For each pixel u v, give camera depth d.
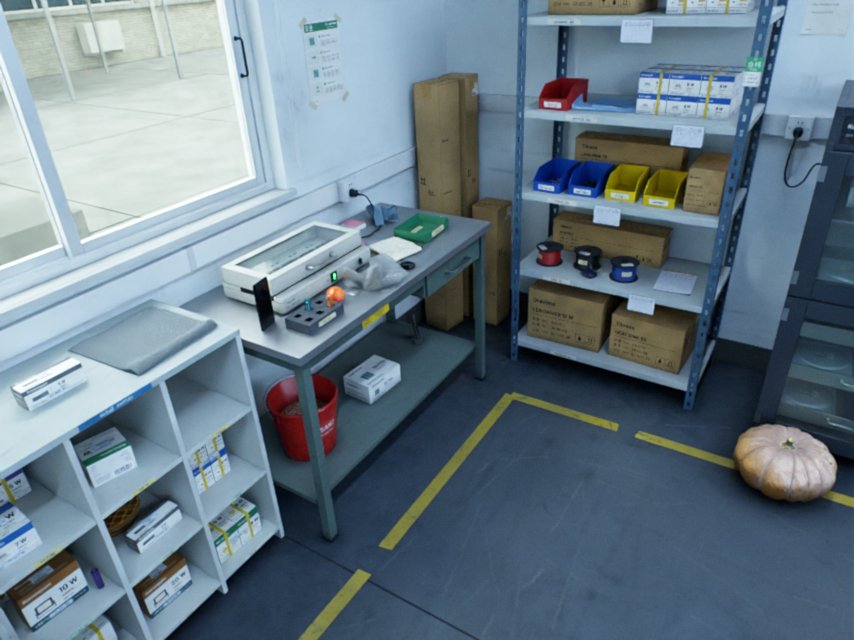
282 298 1.994
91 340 1.785
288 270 2.039
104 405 1.527
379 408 2.564
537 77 2.945
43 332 1.738
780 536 2.148
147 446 1.805
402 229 2.587
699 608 1.928
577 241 2.997
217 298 2.151
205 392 2.022
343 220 2.762
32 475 1.692
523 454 2.555
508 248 3.329
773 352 2.356
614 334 2.871
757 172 2.628
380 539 2.212
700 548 2.120
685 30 2.541
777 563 2.055
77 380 1.601
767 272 2.781
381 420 2.497
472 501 2.347
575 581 2.030
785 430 2.351
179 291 2.118
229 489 2.007
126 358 1.698
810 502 2.272
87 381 1.620
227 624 1.951
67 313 1.783
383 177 2.895
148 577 1.898
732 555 2.090
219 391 2.013
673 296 2.606
